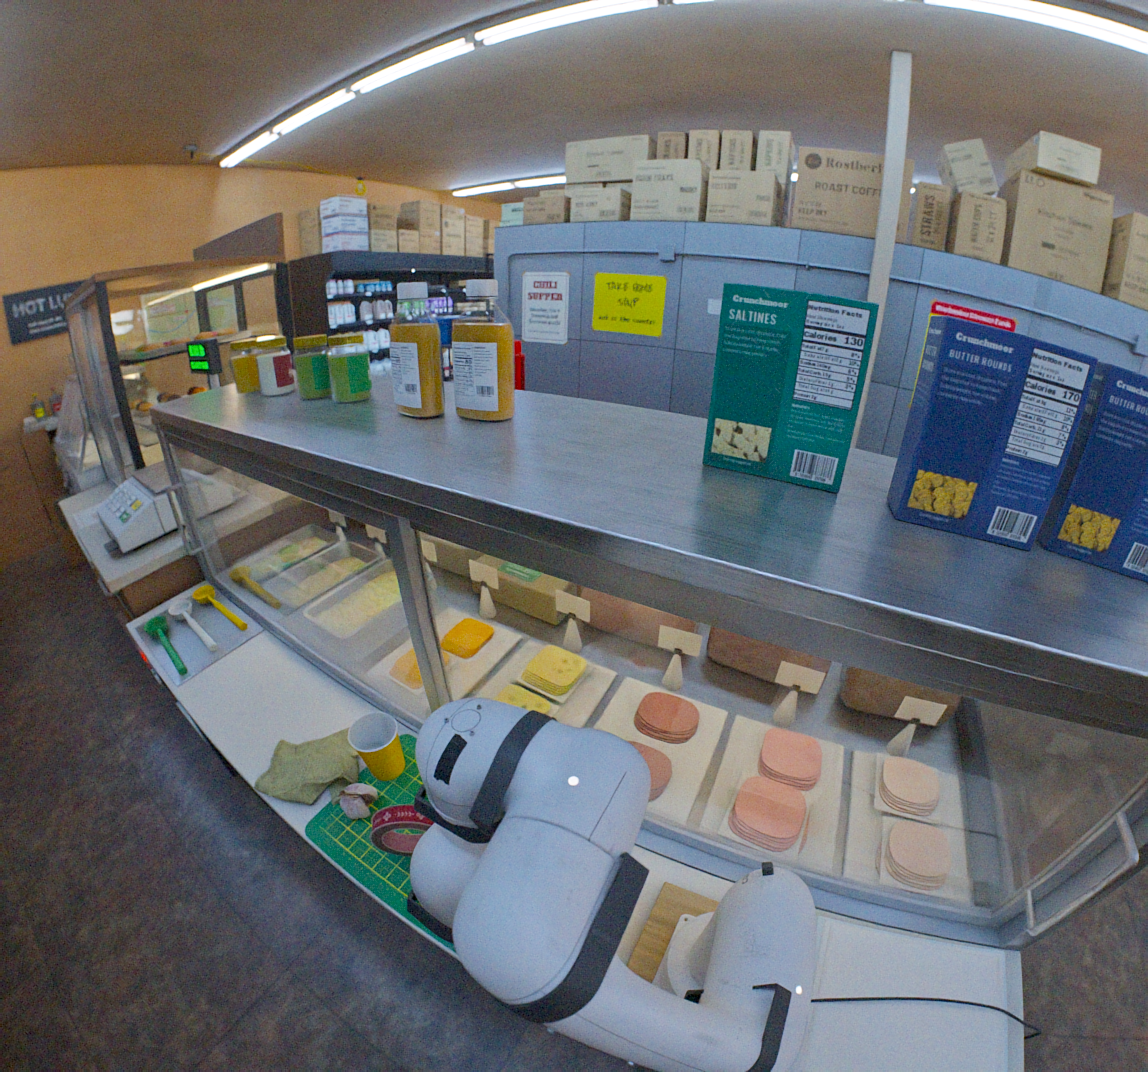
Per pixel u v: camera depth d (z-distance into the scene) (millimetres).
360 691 784
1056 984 717
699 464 537
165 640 776
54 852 763
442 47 1953
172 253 3225
